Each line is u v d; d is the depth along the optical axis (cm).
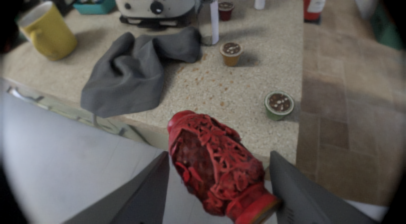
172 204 18.2
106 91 26.8
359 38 158.8
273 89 26.6
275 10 36.9
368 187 94.3
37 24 27.5
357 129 113.6
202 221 17.2
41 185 20.0
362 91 128.3
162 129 25.5
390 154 101.9
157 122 25.4
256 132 23.4
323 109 123.7
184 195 18.6
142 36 34.3
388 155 101.8
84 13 43.3
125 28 38.0
